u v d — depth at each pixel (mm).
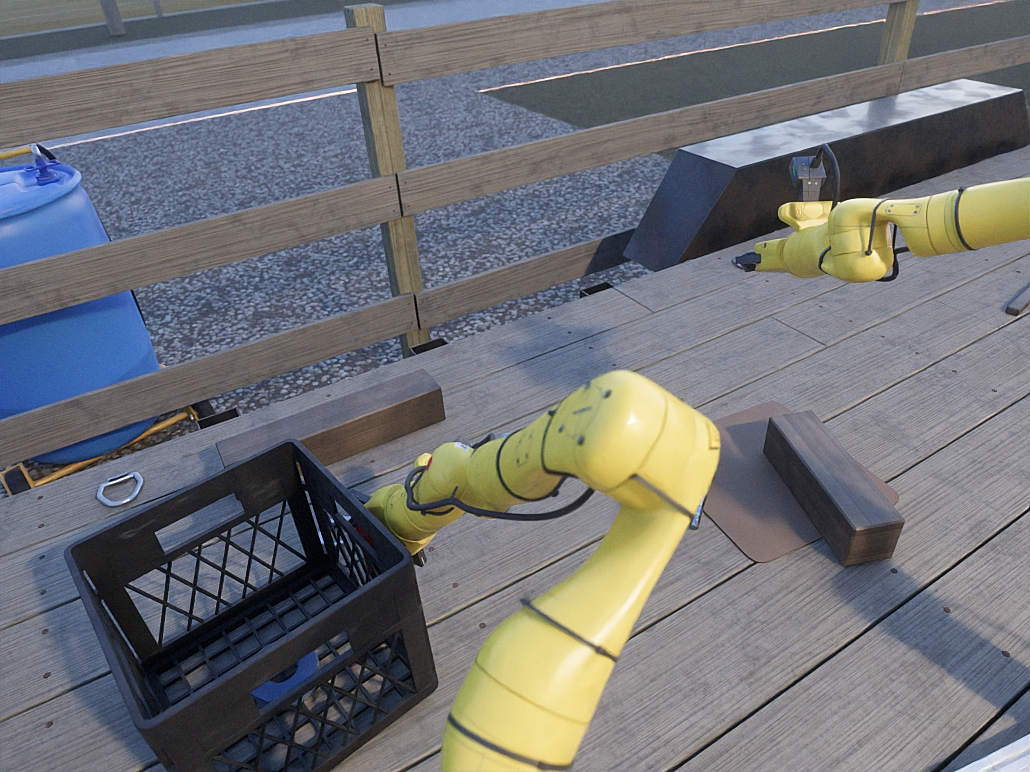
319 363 2789
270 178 4799
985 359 1597
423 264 3500
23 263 1714
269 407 1596
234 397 2625
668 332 1768
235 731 754
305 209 2009
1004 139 2827
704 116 2615
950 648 1002
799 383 1559
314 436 1361
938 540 1169
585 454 496
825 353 1651
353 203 2075
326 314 3125
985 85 2814
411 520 875
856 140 2331
